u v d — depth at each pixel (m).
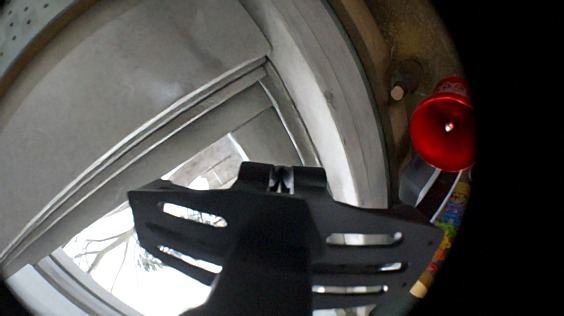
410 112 0.176
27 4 0.075
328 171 0.167
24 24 0.079
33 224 0.123
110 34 0.106
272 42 0.128
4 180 0.095
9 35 0.076
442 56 0.086
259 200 0.052
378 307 0.348
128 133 0.119
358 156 0.127
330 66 0.111
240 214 0.055
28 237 0.131
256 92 0.190
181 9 0.114
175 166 0.184
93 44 0.104
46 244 0.159
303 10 0.135
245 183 0.088
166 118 0.142
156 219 0.073
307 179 0.081
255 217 0.053
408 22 0.107
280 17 0.102
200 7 0.116
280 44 0.121
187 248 0.068
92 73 0.108
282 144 0.204
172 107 0.129
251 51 0.129
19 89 0.106
